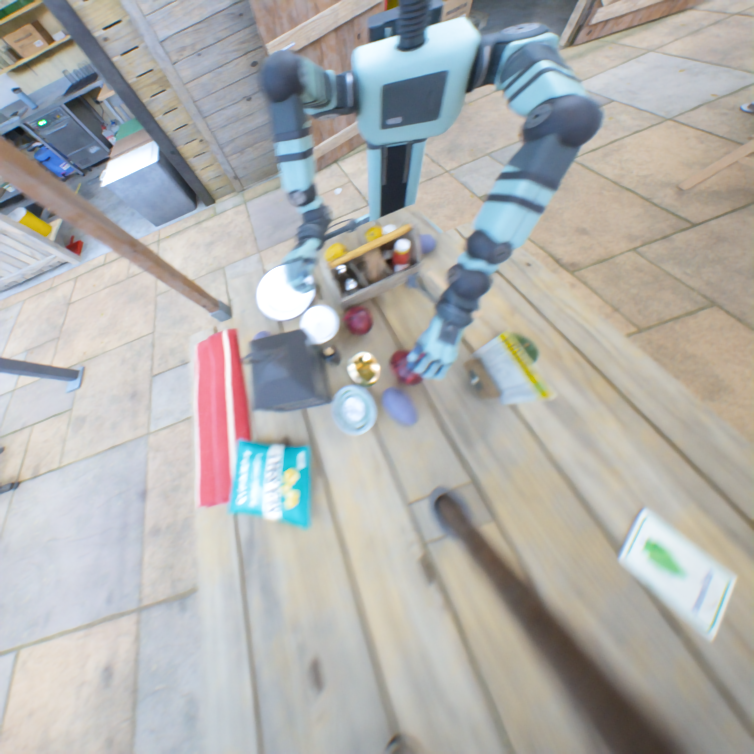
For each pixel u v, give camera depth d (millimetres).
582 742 341
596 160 1544
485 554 293
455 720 374
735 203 1218
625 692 142
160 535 1166
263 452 595
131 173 2017
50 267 2553
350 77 663
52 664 1039
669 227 1244
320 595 476
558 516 446
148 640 997
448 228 1585
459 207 1644
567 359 771
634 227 1288
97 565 1175
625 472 450
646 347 1038
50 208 800
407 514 500
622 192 1398
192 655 944
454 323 479
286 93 456
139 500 1269
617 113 1681
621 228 1302
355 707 403
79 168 3996
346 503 533
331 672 427
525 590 227
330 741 394
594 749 336
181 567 1086
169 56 1528
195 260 2093
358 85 654
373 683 410
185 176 2144
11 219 2093
